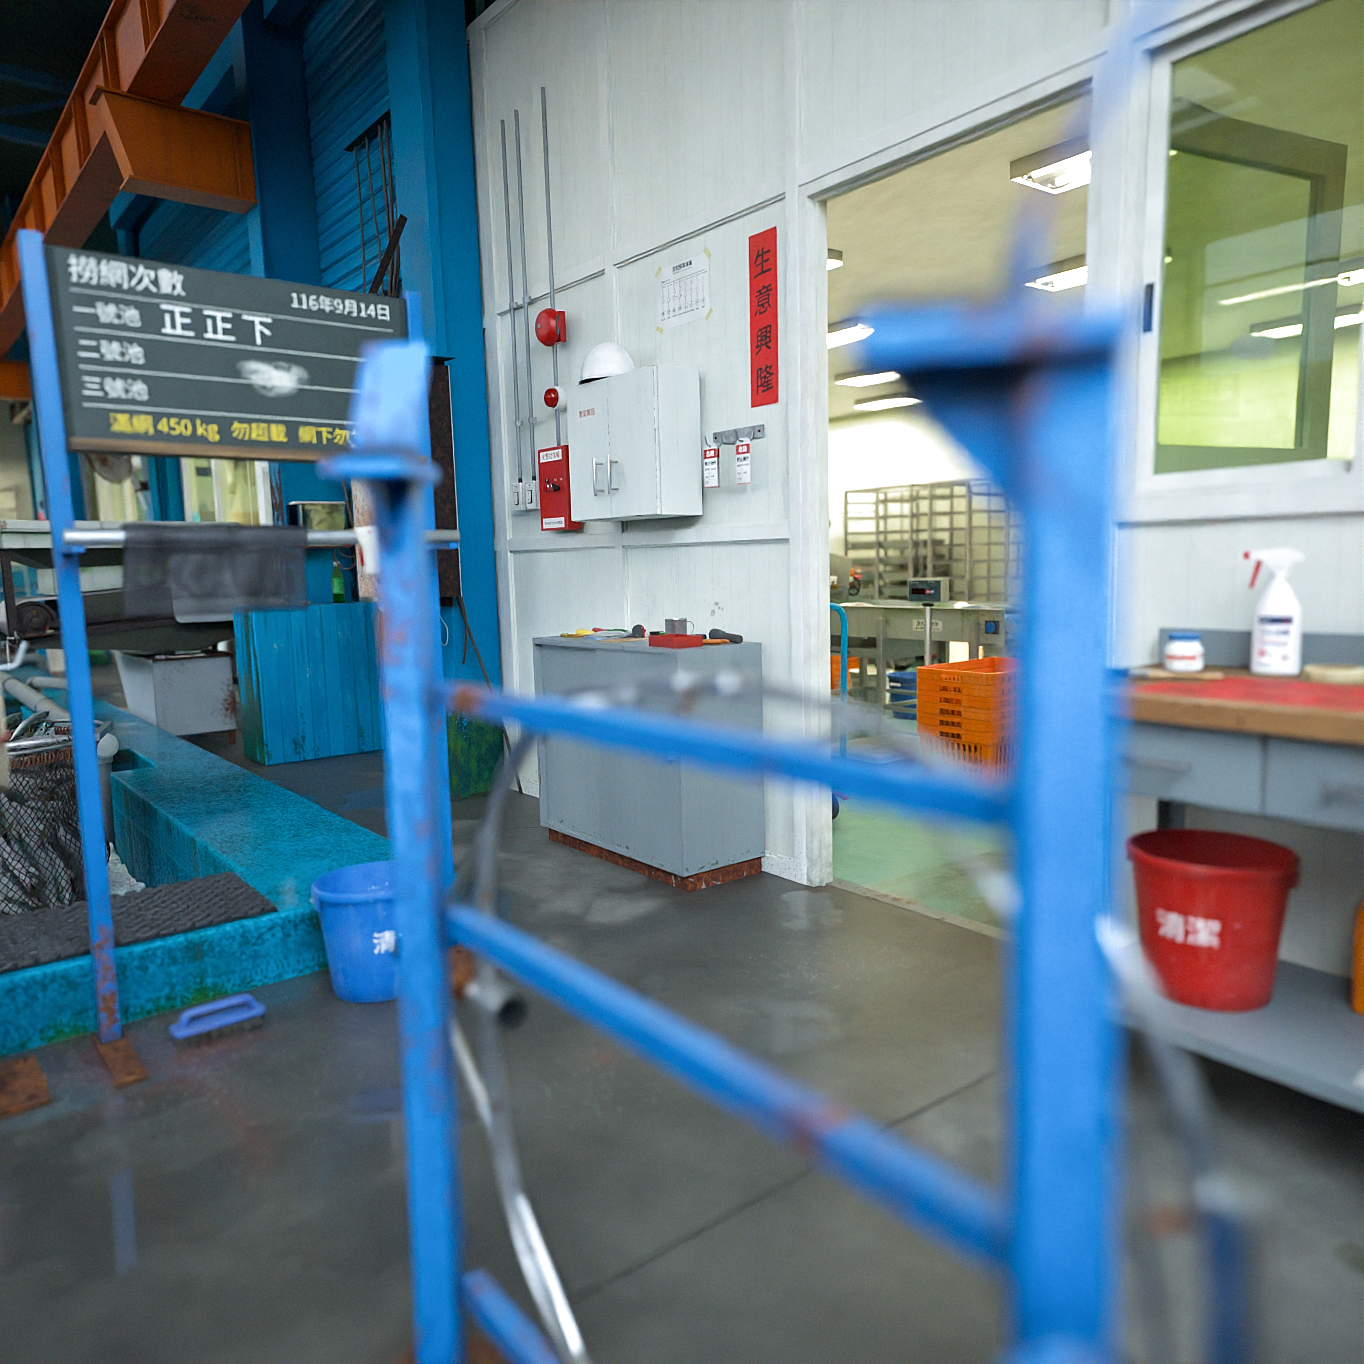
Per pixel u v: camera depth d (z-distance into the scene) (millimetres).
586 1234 1704
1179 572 2396
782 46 3213
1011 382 568
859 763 738
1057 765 567
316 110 5668
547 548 4547
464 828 4301
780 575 3432
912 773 700
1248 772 1778
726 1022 2449
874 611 5948
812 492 3279
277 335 2552
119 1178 1912
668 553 3900
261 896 2867
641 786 3516
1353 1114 2021
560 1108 2090
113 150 5409
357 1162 1928
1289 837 2267
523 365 4599
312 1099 2159
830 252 5043
